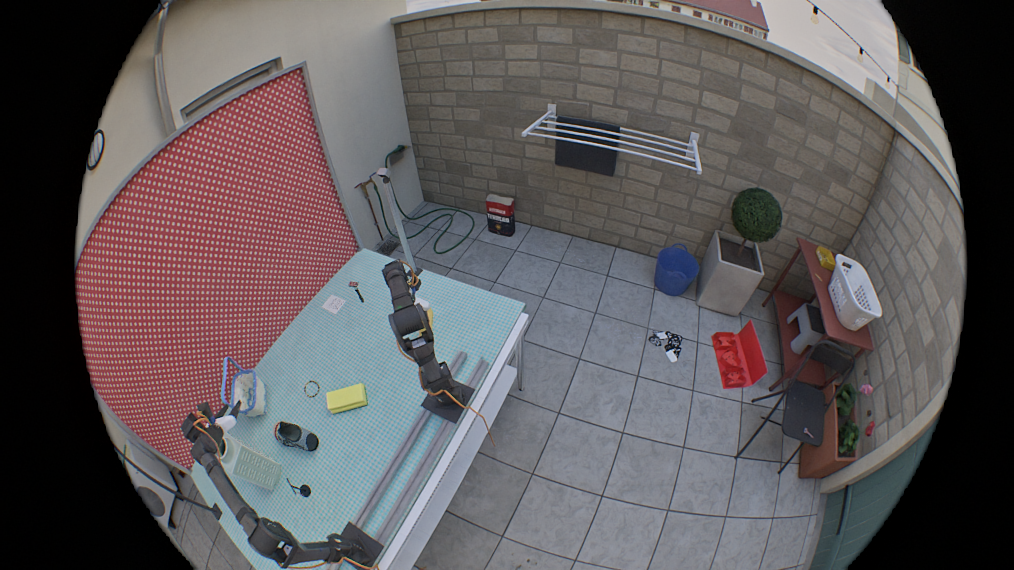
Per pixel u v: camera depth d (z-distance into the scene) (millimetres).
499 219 2814
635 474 1433
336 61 1757
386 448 857
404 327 670
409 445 847
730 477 1303
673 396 1765
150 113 577
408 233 3005
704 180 2044
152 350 494
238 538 440
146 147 639
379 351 1131
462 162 2867
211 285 778
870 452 681
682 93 1714
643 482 1391
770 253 2116
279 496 648
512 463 1529
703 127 1800
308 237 1225
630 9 1439
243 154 795
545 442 1618
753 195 1674
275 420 864
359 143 2313
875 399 870
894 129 833
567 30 1732
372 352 1126
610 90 1923
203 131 594
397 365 1091
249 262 945
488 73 2168
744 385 1737
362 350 1131
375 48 2035
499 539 1201
